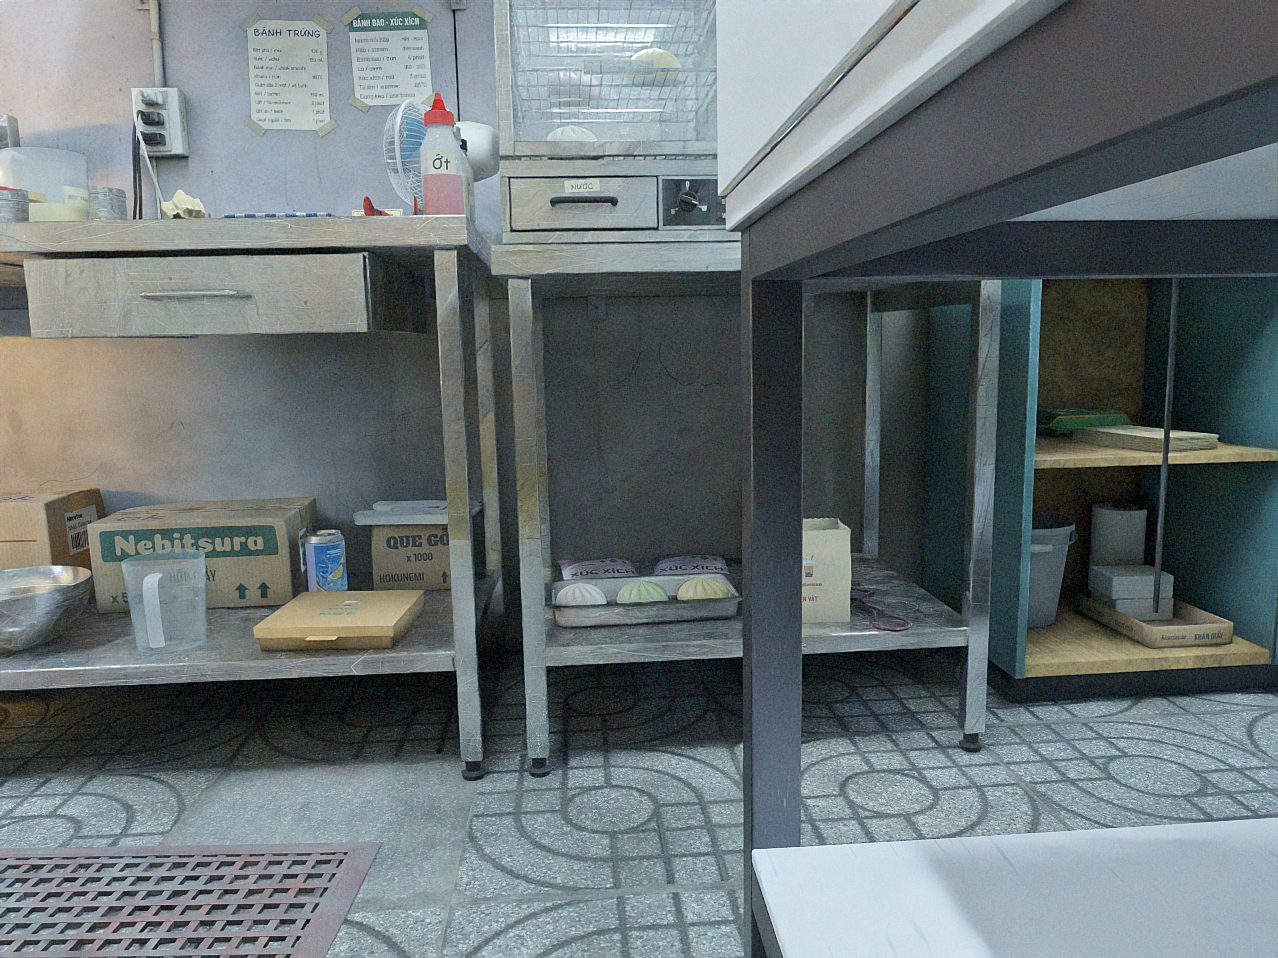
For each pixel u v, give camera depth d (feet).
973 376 4.480
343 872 3.708
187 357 5.980
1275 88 0.549
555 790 4.418
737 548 6.467
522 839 3.983
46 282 3.935
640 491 6.351
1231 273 2.331
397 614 4.670
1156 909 2.170
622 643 4.534
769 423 2.309
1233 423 5.537
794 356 2.287
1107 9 0.706
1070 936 2.081
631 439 6.293
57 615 4.590
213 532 5.218
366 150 5.879
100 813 4.268
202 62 5.723
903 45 1.059
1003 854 2.421
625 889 3.601
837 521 5.040
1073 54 0.757
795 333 2.279
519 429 4.292
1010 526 5.181
